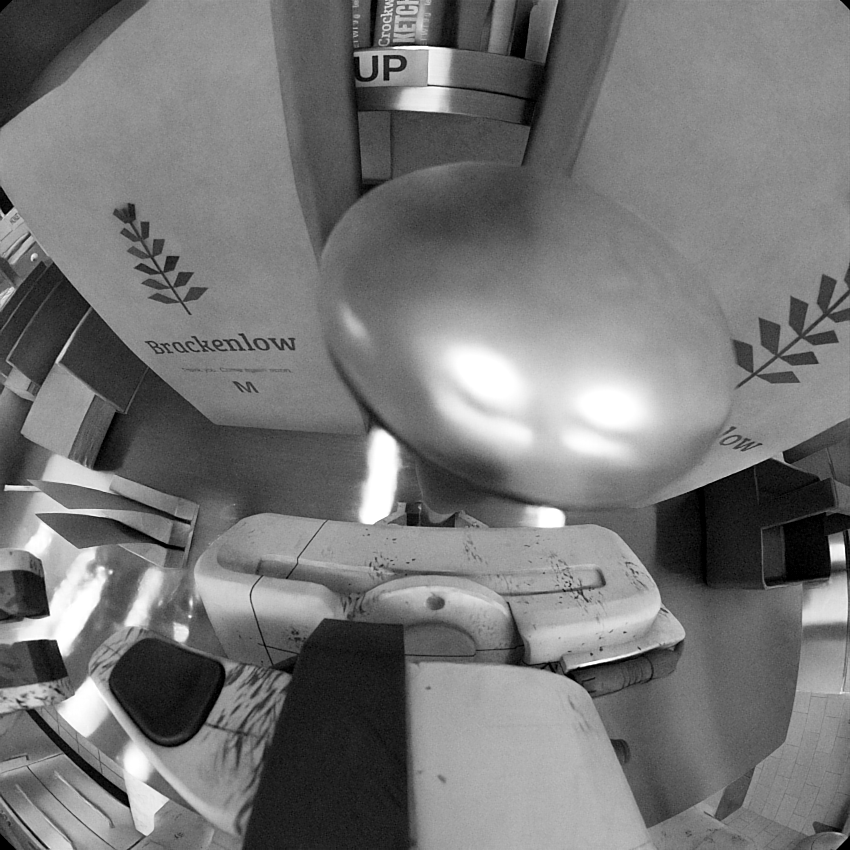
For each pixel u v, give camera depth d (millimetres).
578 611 84
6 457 196
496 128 230
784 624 164
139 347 141
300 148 69
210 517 214
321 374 173
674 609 193
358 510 228
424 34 82
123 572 179
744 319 55
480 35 134
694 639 177
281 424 243
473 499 60
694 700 147
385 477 240
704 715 136
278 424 243
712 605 190
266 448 245
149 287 101
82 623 144
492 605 84
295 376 175
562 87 62
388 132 245
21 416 230
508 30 65
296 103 57
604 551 119
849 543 331
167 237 80
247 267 101
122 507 144
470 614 85
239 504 222
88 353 184
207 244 88
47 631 123
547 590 101
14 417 227
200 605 181
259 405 212
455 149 260
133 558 187
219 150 57
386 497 233
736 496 192
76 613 147
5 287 765
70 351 162
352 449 249
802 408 70
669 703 151
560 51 55
